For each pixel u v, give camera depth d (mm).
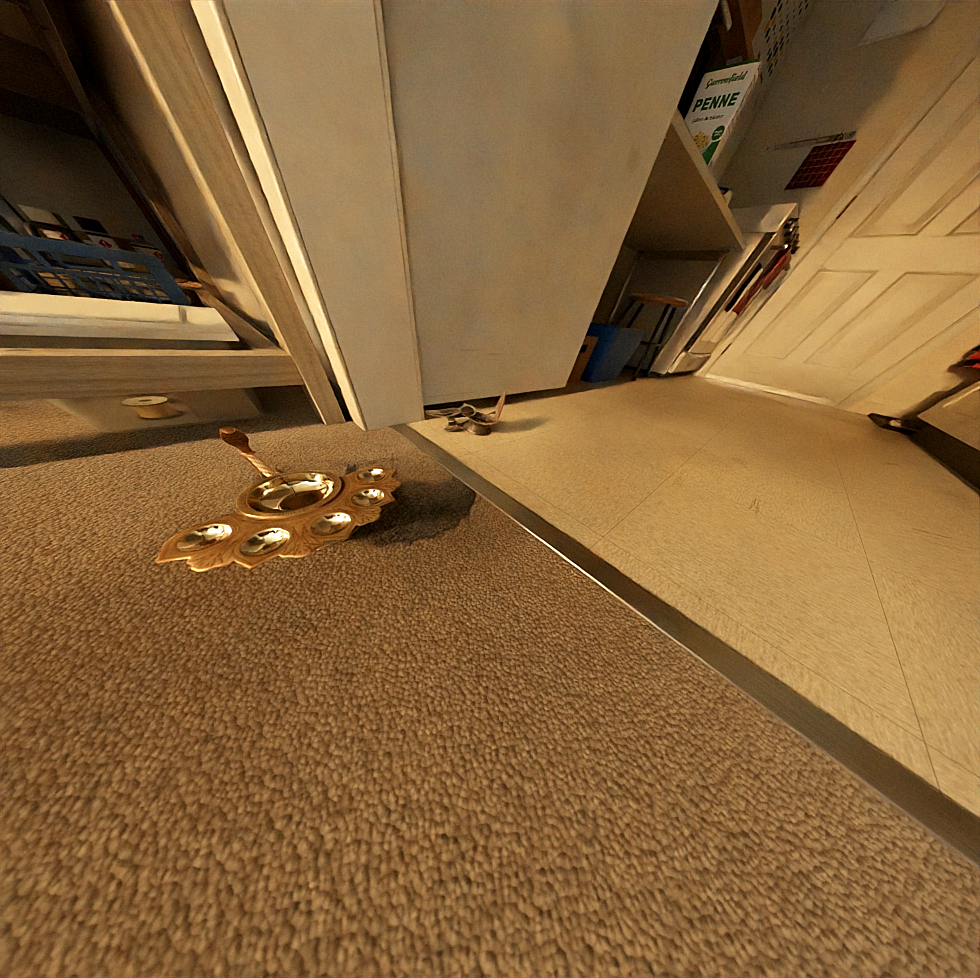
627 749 171
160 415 426
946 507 561
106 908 109
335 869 123
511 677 196
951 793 175
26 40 615
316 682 179
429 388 534
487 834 137
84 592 206
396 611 226
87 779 134
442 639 212
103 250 678
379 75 240
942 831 157
